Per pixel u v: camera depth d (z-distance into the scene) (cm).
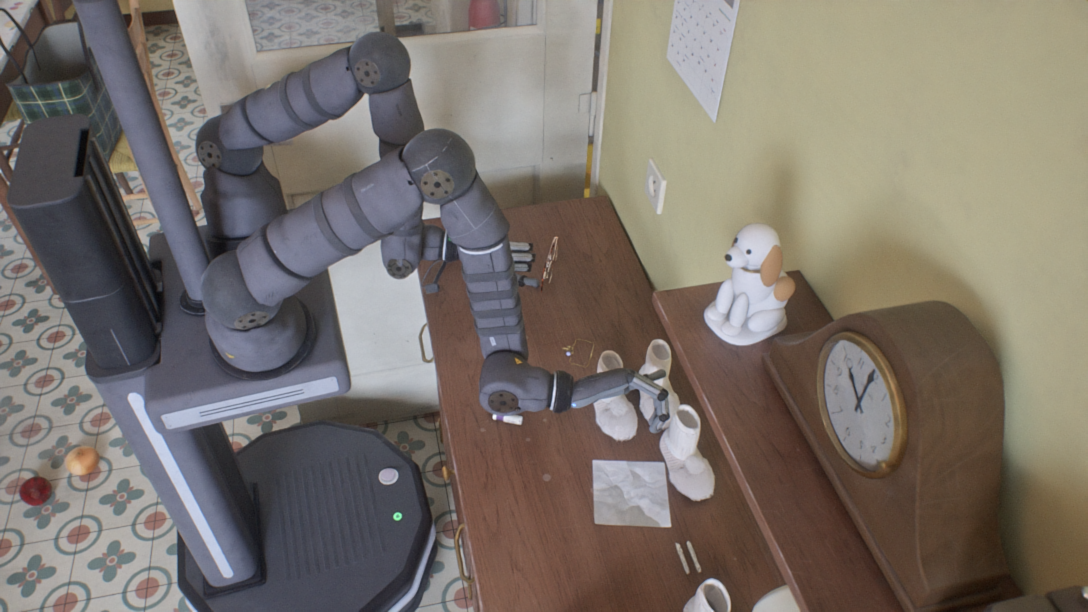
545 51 171.6
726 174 120.5
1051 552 68.1
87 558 212.5
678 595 114.3
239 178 141.4
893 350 66.5
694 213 135.1
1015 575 72.7
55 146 116.5
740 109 112.8
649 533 121.3
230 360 124.2
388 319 216.9
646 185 154.2
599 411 134.9
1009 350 69.5
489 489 126.7
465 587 207.4
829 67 89.8
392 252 141.9
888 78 80.0
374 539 189.1
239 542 171.1
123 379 129.5
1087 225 59.8
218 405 126.7
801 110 97.0
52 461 234.3
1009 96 65.3
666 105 140.2
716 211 126.1
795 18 95.2
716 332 94.1
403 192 103.1
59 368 260.1
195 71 158.0
